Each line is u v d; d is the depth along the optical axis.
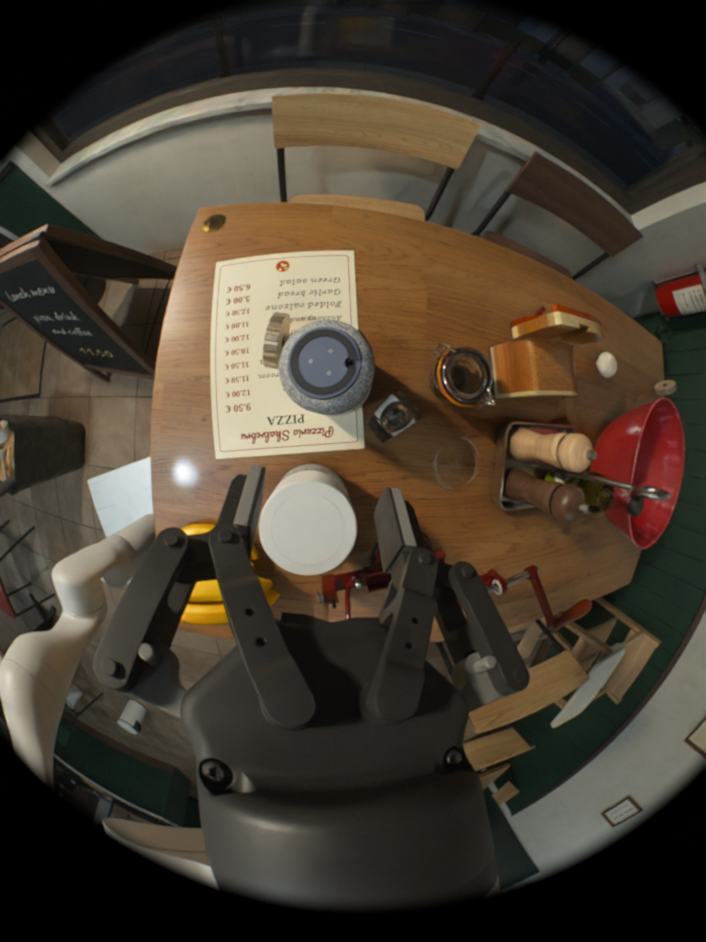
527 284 0.412
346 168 0.578
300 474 0.299
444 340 0.398
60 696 0.082
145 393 0.986
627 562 0.544
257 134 0.399
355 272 0.368
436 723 0.054
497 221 0.735
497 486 0.417
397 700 0.053
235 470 0.371
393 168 0.568
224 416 0.361
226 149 0.431
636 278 0.710
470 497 0.429
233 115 0.305
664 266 0.530
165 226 0.733
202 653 1.131
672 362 0.798
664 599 0.709
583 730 0.778
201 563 0.081
